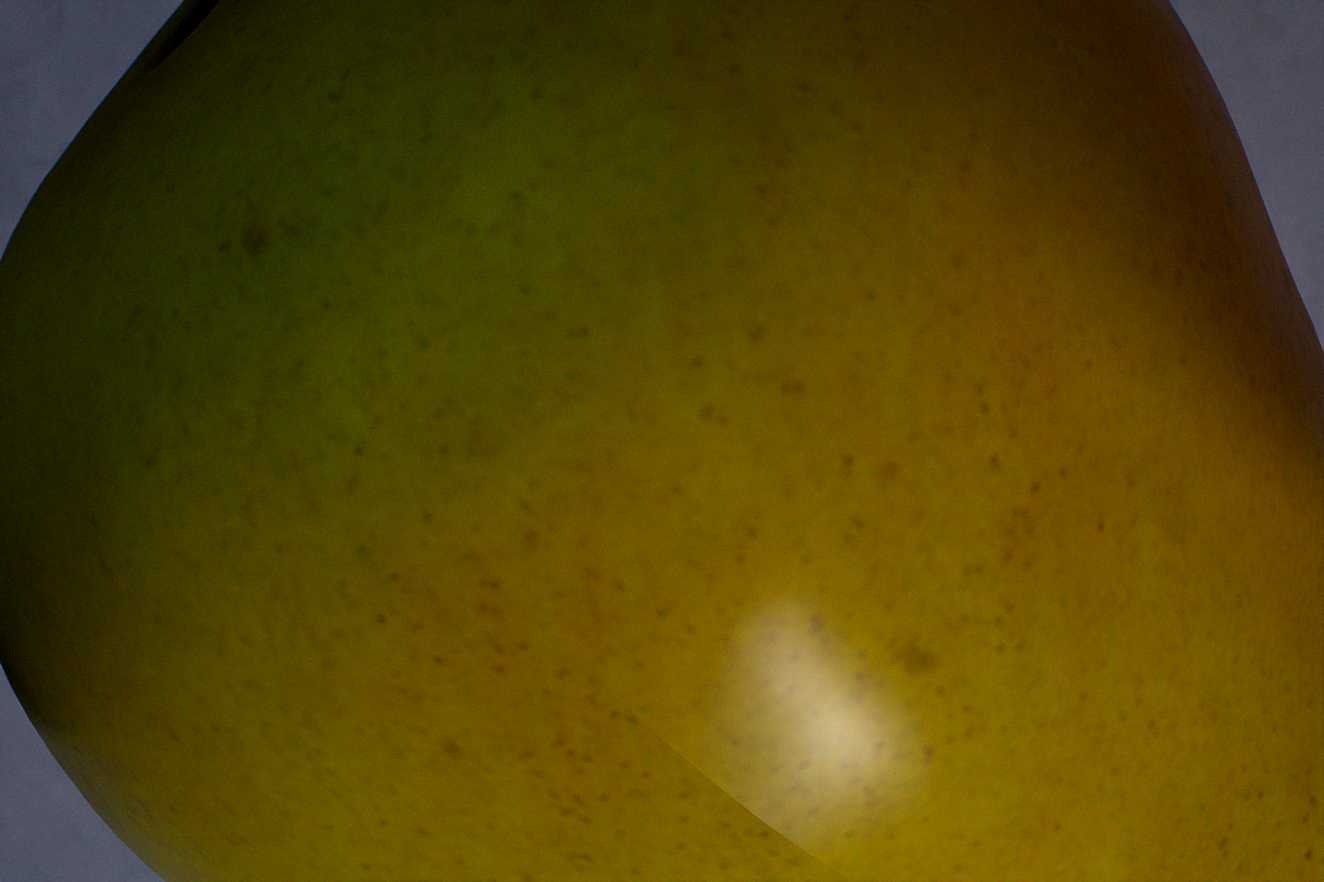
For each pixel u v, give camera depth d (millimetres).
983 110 135
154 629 139
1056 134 138
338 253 131
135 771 146
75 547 141
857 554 133
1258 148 466
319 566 134
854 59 133
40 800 460
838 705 136
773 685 135
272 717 138
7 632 150
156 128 141
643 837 139
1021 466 136
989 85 136
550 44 131
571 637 133
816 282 130
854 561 133
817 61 132
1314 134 466
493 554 131
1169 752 148
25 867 459
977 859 144
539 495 130
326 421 132
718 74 131
